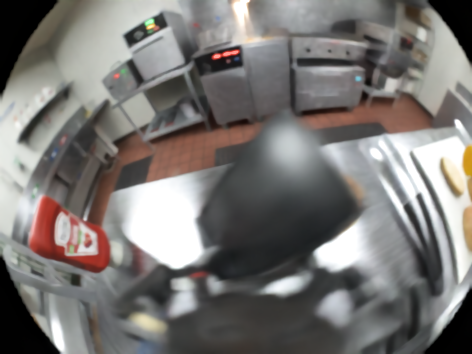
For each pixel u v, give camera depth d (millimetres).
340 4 824
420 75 1027
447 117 614
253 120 1661
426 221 106
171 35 802
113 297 139
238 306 54
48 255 54
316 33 1199
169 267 83
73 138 1042
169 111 1915
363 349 51
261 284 143
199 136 1794
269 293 64
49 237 64
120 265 175
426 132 194
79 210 1386
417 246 101
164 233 200
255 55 1024
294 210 83
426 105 1249
